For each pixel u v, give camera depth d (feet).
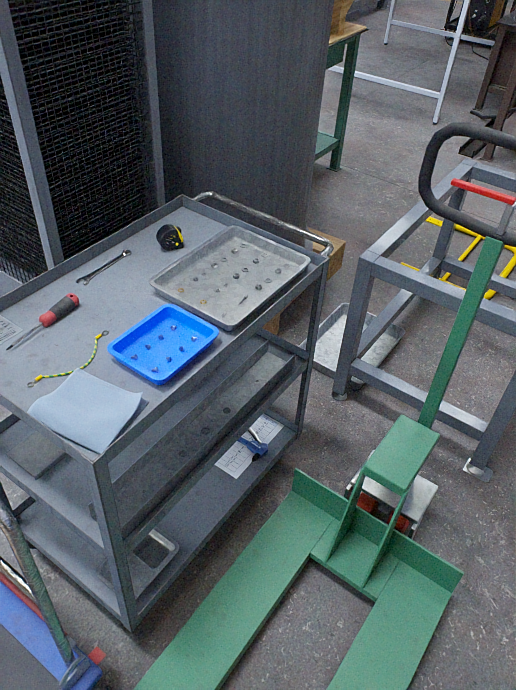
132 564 5.310
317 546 5.699
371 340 7.325
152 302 4.548
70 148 4.852
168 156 6.246
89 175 5.184
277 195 6.776
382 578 5.499
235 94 5.770
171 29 5.391
